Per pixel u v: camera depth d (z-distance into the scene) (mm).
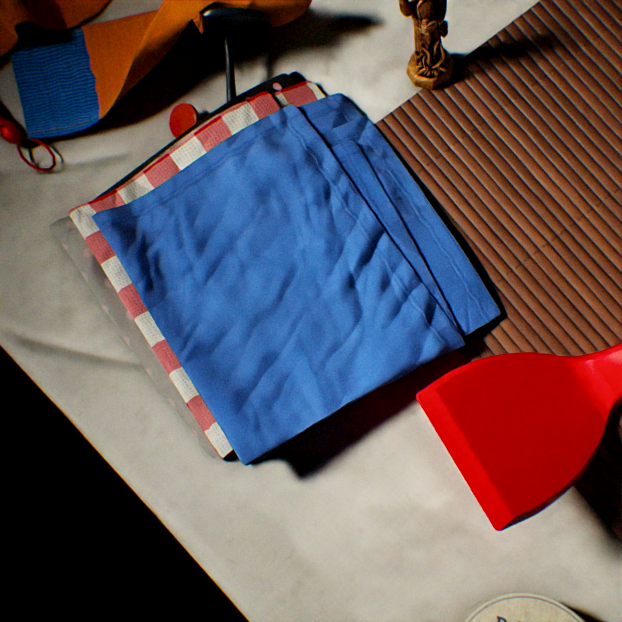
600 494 521
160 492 527
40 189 568
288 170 545
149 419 536
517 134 568
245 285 536
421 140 568
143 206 549
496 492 476
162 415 537
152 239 540
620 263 550
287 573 517
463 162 565
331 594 514
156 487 528
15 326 549
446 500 525
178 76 583
